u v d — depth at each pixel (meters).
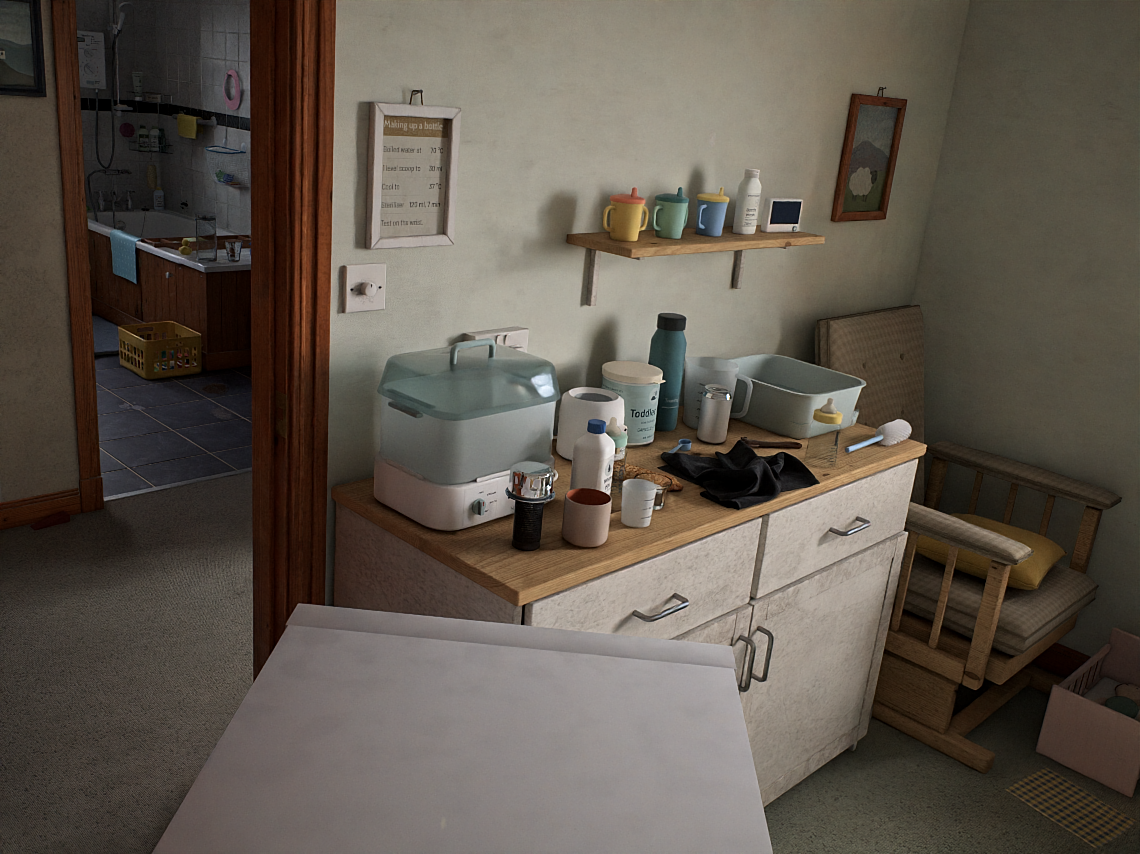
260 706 1.243
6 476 3.538
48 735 2.544
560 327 2.292
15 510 3.574
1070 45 2.966
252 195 1.819
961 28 3.153
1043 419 3.188
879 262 3.204
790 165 2.730
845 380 2.622
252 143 1.791
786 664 2.320
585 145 2.190
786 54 2.584
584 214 2.246
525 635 1.460
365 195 1.847
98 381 5.192
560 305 2.273
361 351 1.936
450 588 1.749
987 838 2.493
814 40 2.649
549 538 1.809
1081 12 2.932
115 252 6.061
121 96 6.709
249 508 3.911
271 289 1.812
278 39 1.684
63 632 2.987
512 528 1.835
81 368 3.593
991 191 3.187
